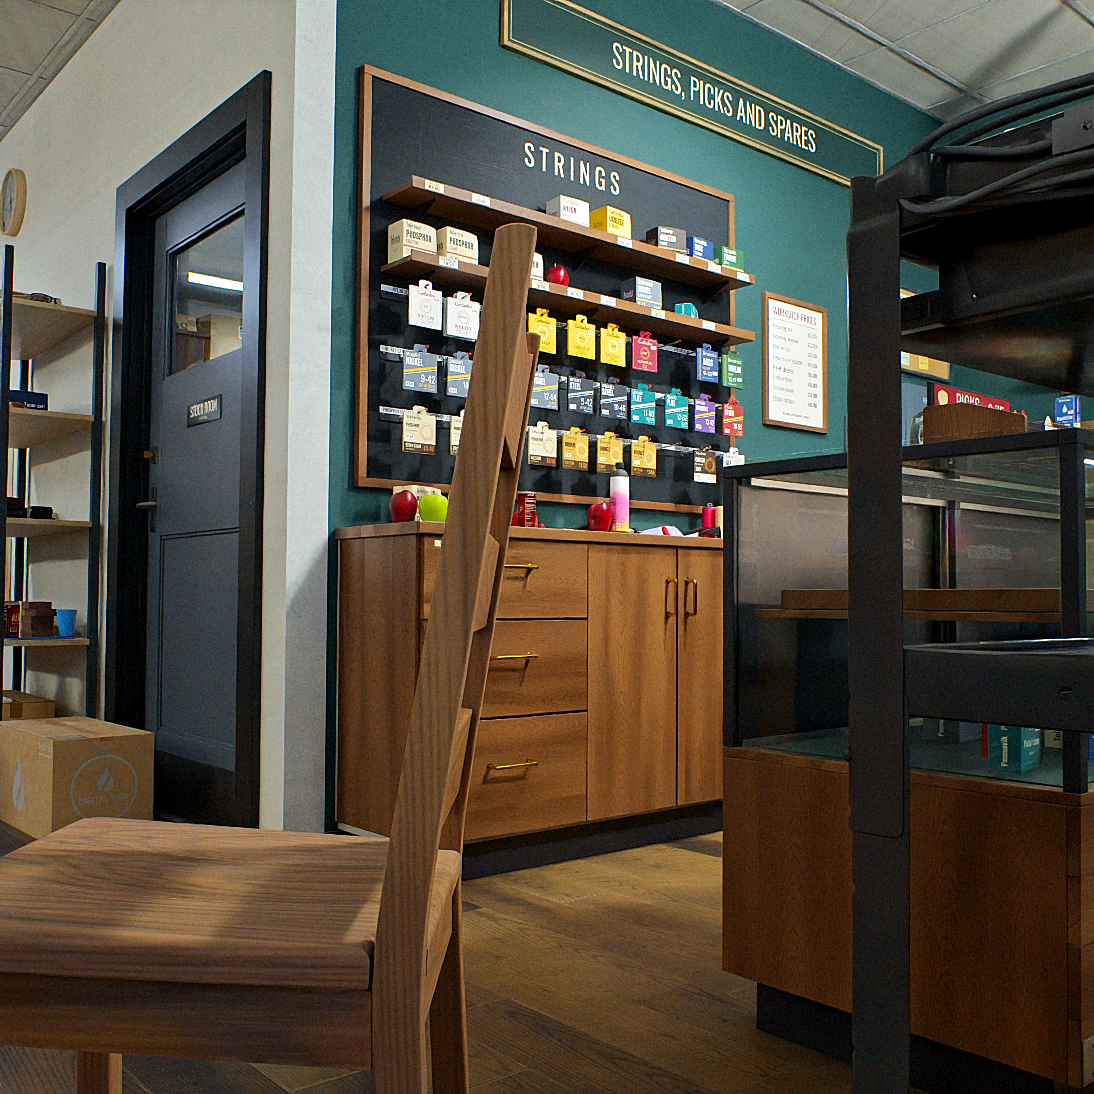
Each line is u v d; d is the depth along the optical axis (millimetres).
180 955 809
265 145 3039
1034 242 835
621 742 3111
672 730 3244
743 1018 1893
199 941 817
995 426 1595
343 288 3030
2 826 3417
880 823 868
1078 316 890
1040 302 831
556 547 2974
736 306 4089
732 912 1856
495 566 1160
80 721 3644
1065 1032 1426
